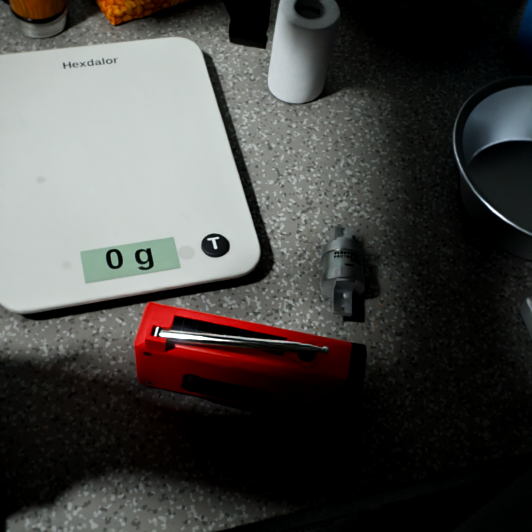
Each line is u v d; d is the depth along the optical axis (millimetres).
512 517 958
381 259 553
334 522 1021
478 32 686
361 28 673
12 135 552
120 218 526
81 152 551
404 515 1076
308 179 583
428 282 547
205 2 669
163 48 611
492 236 559
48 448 460
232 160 561
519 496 845
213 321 446
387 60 656
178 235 524
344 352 445
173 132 569
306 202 572
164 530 443
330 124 613
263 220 559
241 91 621
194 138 568
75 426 469
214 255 516
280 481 464
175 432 473
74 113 569
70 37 632
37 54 594
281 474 467
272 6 676
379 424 489
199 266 513
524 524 1038
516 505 890
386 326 526
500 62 669
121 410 477
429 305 538
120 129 565
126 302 515
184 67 603
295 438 479
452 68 659
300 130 606
